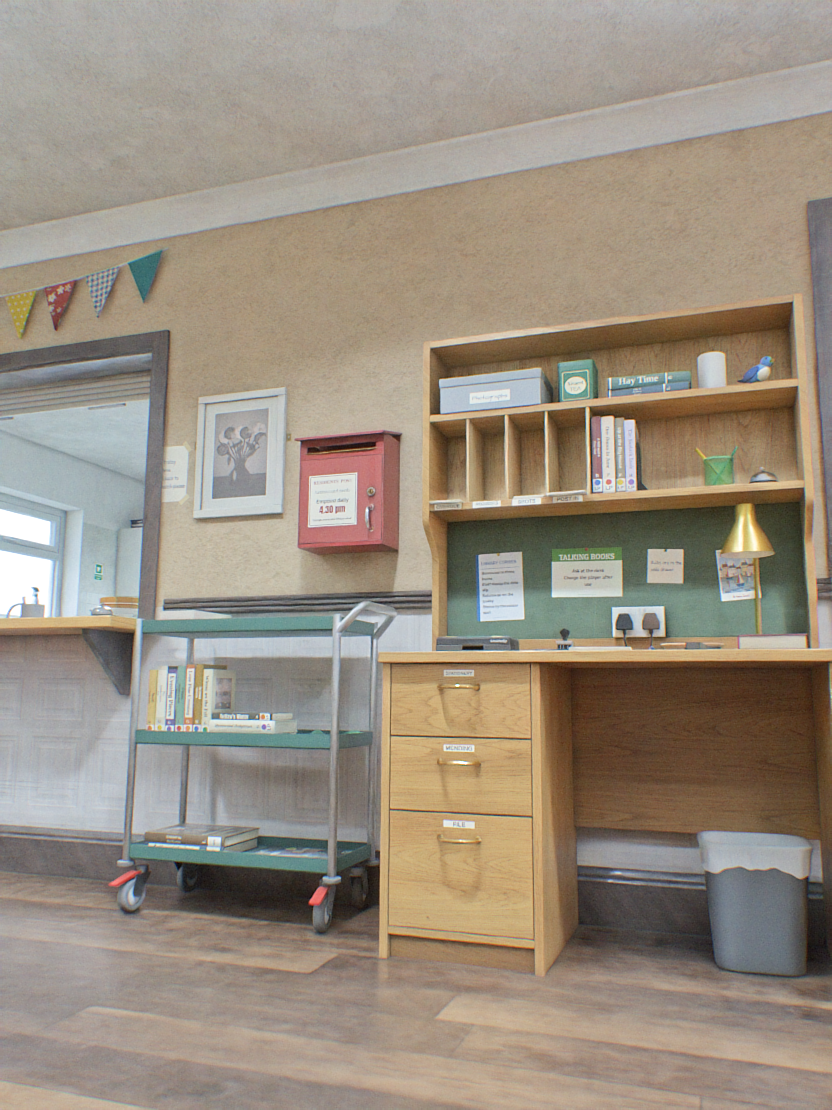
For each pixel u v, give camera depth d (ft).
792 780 7.872
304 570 10.061
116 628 9.903
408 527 9.717
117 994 6.402
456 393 8.945
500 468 9.349
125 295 11.510
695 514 8.607
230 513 10.413
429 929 7.238
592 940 7.901
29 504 22.583
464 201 10.081
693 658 6.793
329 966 7.087
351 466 9.505
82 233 11.763
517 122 9.583
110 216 11.465
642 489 8.495
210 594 10.423
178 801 10.157
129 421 20.319
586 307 9.415
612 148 9.550
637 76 8.861
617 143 9.533
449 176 10.152
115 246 11.665
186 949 7.525
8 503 21.947
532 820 7.099
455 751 7.374
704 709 8.201
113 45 8.499
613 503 8.457
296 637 9.970
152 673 9.270
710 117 9.208
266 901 9.264
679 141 9.346
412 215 10.278
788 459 8.412
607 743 8.442
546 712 7.432
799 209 8.832
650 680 8.397
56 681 10.968
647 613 8.434
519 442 9.247
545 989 6.581
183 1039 5.585
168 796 10.210
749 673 8.119
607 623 8.731
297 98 9.226
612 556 8.809
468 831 7.240
